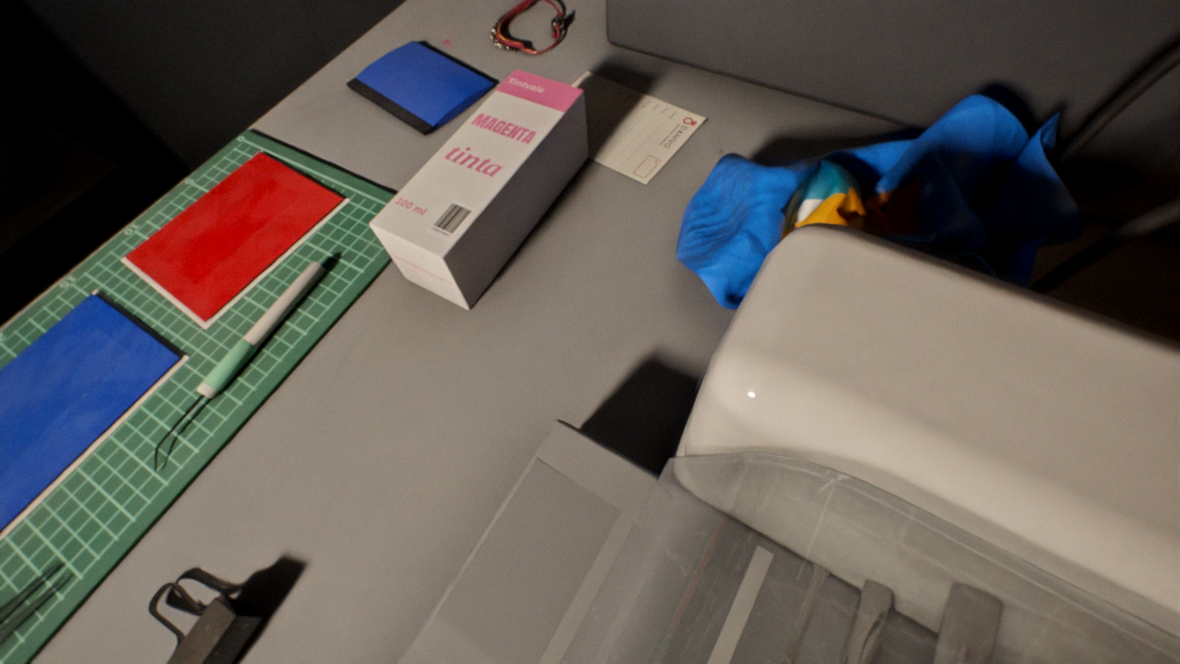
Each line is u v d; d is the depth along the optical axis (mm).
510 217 278
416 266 269
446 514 231
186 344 287
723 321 266
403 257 268
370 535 229
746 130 333
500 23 410
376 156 354
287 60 1456
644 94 358
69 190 1239
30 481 252
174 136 1299
